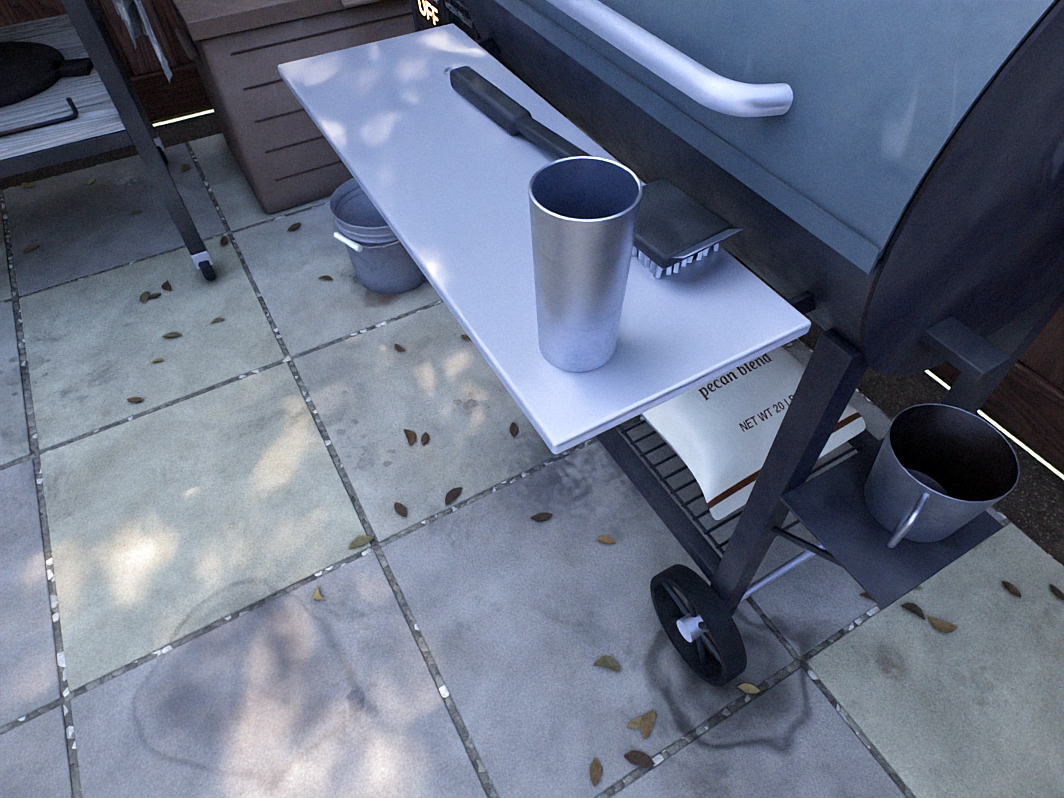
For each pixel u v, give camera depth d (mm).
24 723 1146
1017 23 419
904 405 1590
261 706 1158
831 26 506
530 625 1243
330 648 1220
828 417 708
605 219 428
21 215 2064
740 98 520
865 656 1203
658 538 1353
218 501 1416
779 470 798
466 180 723
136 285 1856
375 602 1274
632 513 1390
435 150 761
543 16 795
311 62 902
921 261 551
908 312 611
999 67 426
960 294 648
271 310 1788
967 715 1140
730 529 1366
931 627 1235
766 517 863
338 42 1824
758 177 592
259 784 1084
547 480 1442
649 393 532
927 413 767
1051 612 1251
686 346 564
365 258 1726
